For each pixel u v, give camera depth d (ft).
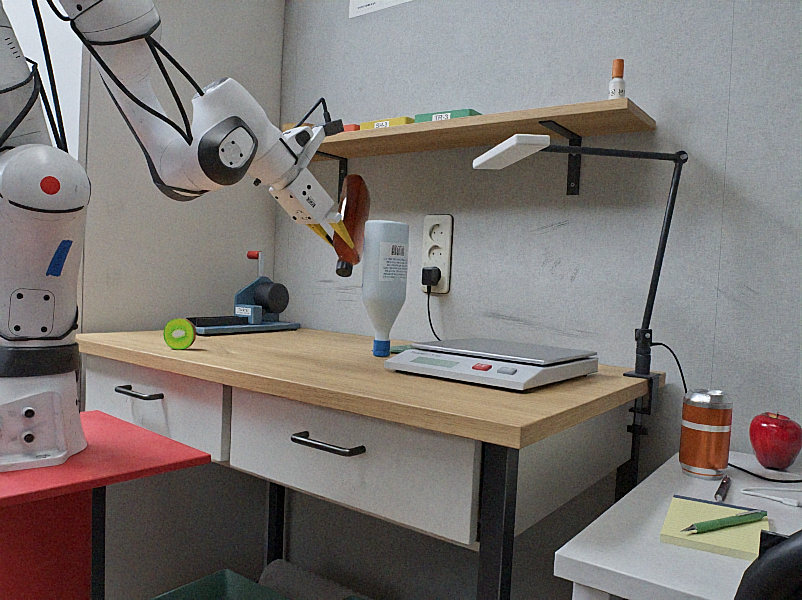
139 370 3.649
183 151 3.191
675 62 3.678
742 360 3.485
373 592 5.071
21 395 2.490
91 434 2.981
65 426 2.598
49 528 2.547
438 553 4.696
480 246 4.467
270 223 5.657
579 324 4.043
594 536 2.213
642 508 2.513
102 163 4.386
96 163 4.351
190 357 3.368
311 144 3.722
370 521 5.083
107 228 4.448
